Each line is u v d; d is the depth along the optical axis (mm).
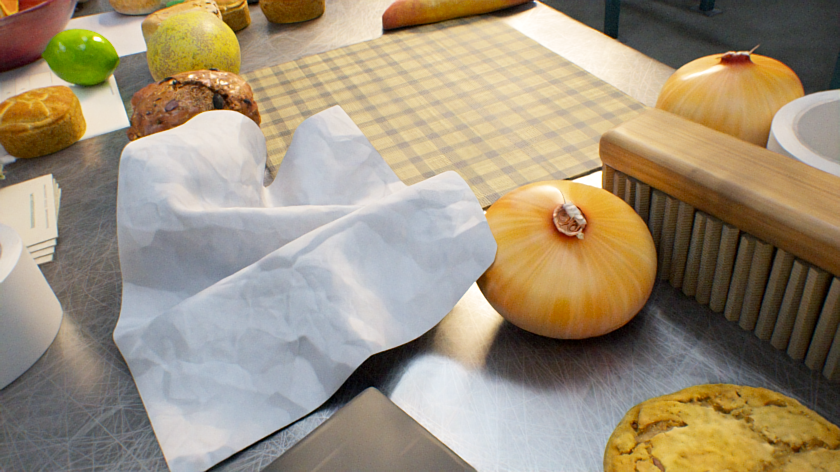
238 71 586
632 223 314
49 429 321
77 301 395
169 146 382
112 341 365
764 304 306
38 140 537
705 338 319
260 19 753
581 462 275
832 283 272
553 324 305
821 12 2660
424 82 572
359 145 450
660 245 344
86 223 461
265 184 475
